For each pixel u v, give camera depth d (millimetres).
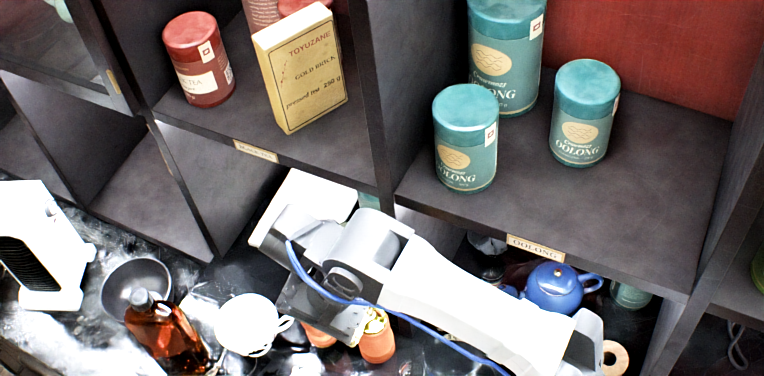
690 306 754
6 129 1619
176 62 917
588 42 903
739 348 1089
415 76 806
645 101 916
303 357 1158
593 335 682
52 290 1313
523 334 671
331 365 1146
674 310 879
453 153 798
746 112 755
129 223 1414
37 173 1522
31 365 1378
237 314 1170
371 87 726
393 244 709
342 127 931
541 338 674
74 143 1366
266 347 1122
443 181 852
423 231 1028
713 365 1082
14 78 1179
